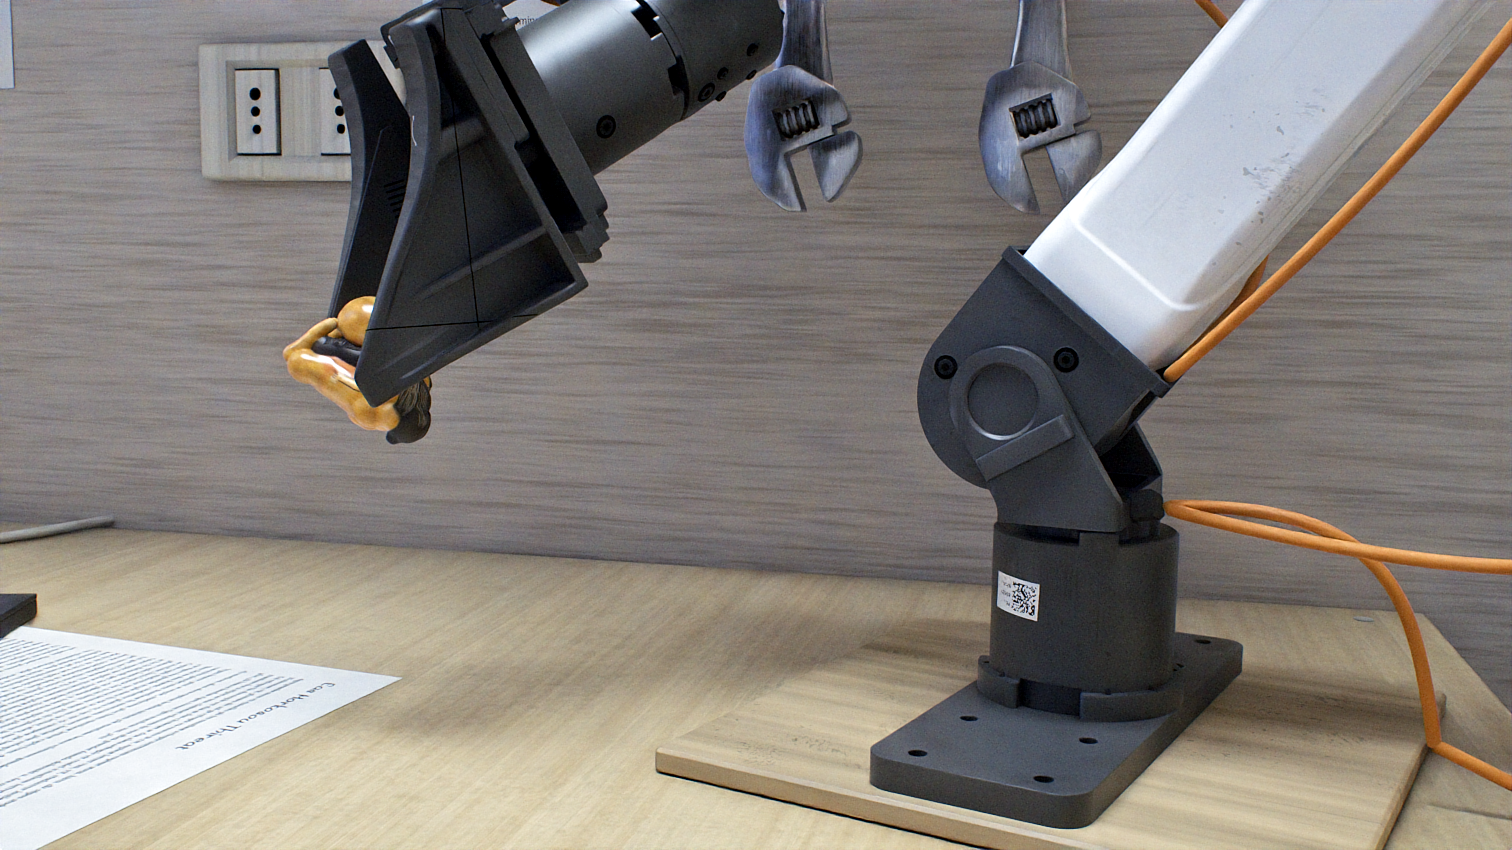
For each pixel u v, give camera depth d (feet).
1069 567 1.586
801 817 1.471
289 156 2.690
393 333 1.573
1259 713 1.731
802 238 2.511
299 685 1.879
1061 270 1.551
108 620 2.186
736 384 2.567
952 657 1.949
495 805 1.492
